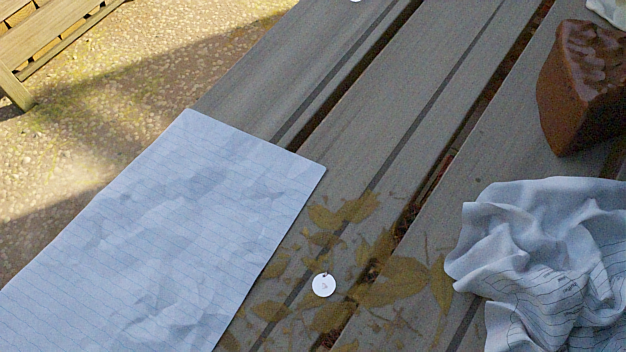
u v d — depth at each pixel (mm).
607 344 288
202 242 344
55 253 348
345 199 358
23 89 1454
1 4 1292
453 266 316
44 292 332
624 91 312
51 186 1348
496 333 291
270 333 310
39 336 317
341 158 377
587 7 444
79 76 1570
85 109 1492
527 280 272
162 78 1541
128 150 1397
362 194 359
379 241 337
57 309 326
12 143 1439
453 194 354
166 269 337
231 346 306
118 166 1369
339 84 419
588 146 363
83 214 364
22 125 1474
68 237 354
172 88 1515
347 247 336
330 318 311
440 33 443
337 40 446
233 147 389
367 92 411
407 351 298
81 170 1370
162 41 1633
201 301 322
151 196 368
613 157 761
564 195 321
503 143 374
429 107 398
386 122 393
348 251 336
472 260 314
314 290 321
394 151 378
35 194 1337
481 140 377
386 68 424
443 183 359
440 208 348
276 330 310
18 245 1256
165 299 325
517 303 288
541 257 310
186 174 377
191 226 352
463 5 461
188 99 1486
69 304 327
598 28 343
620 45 330
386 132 388
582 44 336
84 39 1664
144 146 1401
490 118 388
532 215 300
